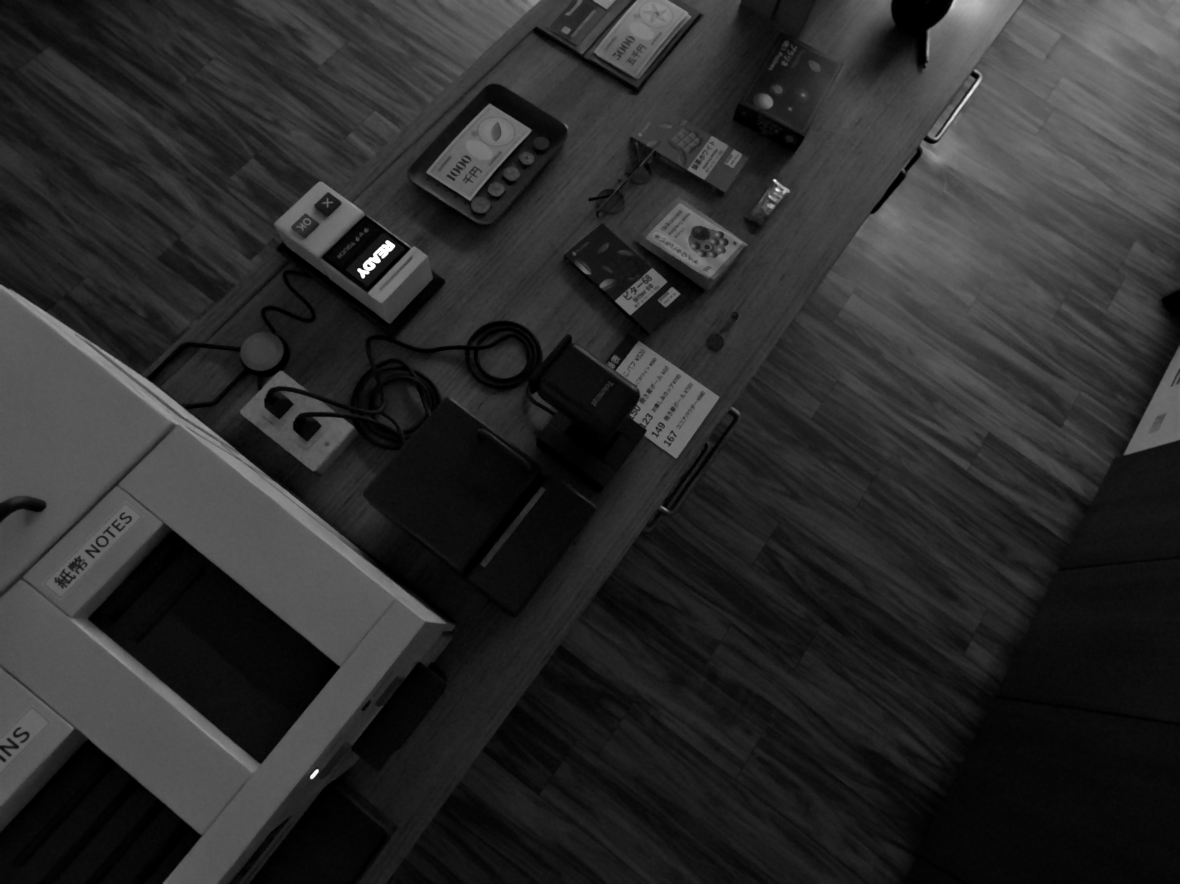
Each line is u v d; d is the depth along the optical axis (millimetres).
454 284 867
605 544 795
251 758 483
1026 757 1403
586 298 880
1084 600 1555
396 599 507
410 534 670
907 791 1607
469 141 919
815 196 959
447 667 741
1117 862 1106
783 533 1752
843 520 1777
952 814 1479
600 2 1010
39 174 1828
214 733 477
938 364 1933
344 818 681
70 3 1984
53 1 1979
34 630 477
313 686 501
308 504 774
